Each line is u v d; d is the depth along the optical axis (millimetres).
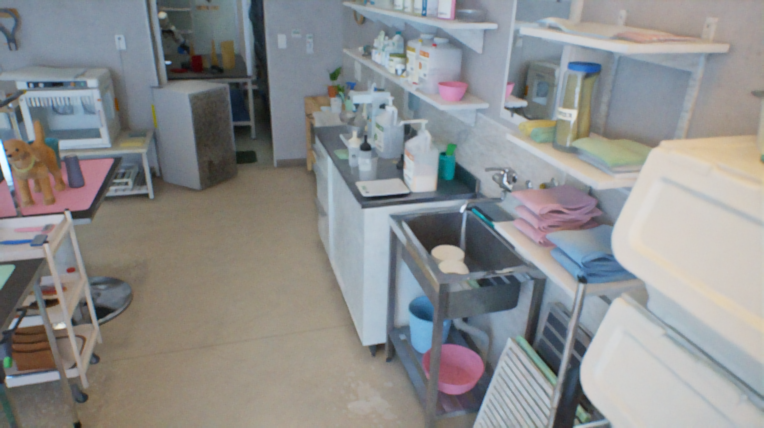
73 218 2316
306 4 4624
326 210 3242
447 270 1963
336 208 3022
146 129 4648
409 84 2562
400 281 2457
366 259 2353
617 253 908
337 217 3018
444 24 2039
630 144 1307
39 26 4137
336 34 4802
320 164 3299
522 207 1592
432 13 2352
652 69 1350
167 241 3669
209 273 3290
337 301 3040
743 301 710
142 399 2302
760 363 668
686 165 809
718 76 1170
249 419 2213
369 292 2433
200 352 2599
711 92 1191
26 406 2248
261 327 2796
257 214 4125
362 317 2531
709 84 1194
